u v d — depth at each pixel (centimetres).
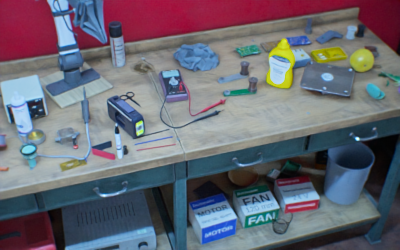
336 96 195.0
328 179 241.5
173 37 217.9
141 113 187.1
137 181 179.7
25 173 164.1
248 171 260.4
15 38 199.8
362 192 250.4
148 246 220.8
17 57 204.9
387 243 252.6
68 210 227.1
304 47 221.3
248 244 227.0
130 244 216.9
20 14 194.6
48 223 212.9
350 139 199.5
